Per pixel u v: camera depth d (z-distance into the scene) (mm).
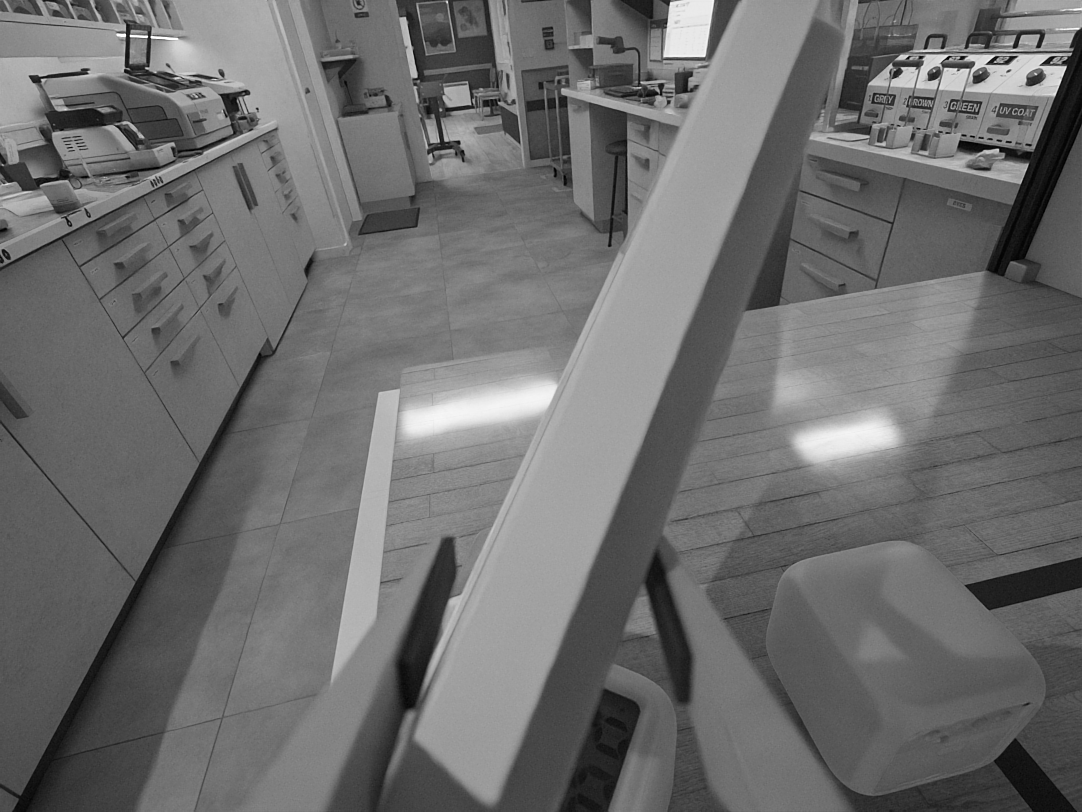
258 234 2774
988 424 564
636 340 74
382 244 4122
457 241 4011
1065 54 1038
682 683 70
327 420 2149
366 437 2028
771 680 367
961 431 559
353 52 4560
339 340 2762
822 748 306
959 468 515
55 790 1098
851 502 492
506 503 186
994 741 284
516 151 7142
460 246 3902
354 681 64
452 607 342
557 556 67
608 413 72
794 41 89
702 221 80
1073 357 651
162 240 1853
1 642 1020
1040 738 324
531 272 3326
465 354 2509
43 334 1261
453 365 775
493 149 7456
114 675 1300
